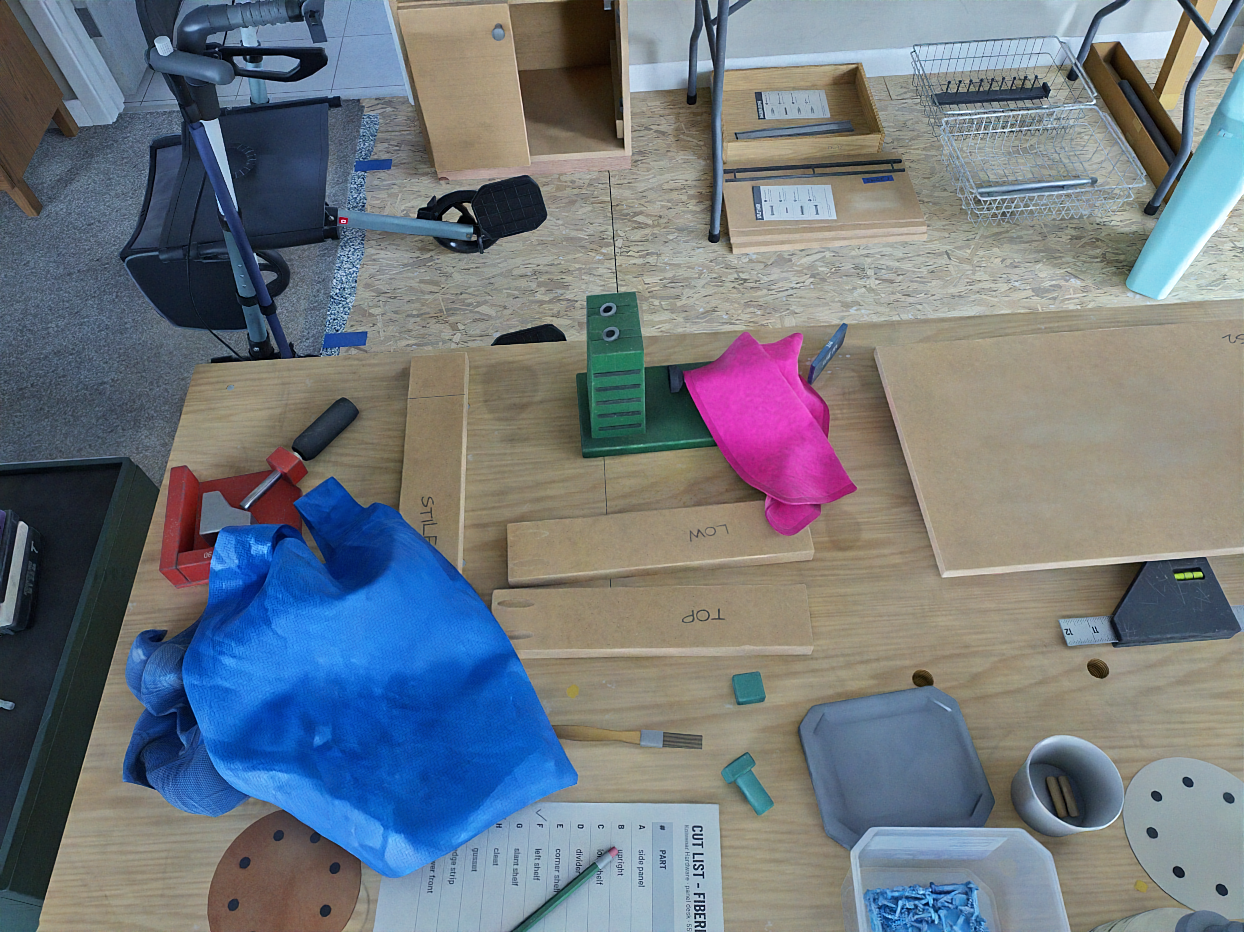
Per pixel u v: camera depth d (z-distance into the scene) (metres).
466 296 2.292
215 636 0.774
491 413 0.989
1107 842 0.721
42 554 0.961
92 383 2.170
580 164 2.533
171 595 0.876
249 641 0.758
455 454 0.936
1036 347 0.966
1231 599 0.835
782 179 2.448
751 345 0.917
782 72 2.687
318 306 2.286
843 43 2.682
